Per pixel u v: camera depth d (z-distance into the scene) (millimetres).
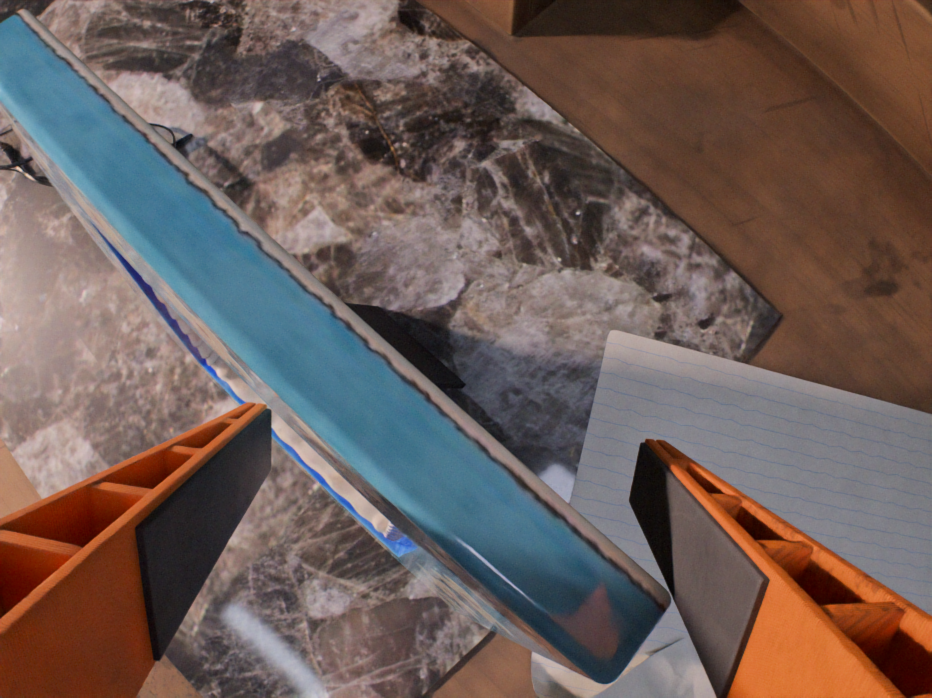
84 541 68
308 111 295
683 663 245
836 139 287
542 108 291
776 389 265
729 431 263
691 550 85
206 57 303
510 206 283
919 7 219
